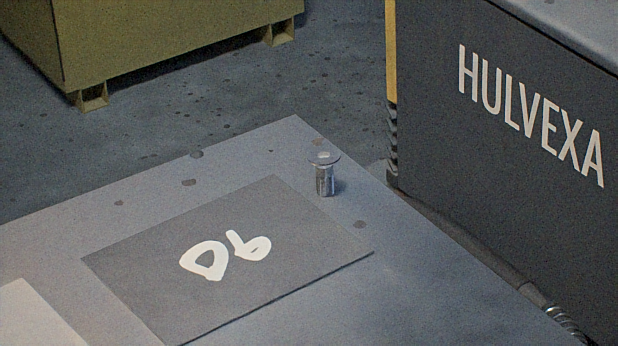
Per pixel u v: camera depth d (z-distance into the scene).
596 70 1.455
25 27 3.094
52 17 2.908
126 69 3.065
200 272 1.223
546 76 1.529
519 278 1.649
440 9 1.658
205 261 1.236
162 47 3.090
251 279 1.213
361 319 1.169
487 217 1.726
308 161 1.359
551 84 1.527
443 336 1.148
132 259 1.243
